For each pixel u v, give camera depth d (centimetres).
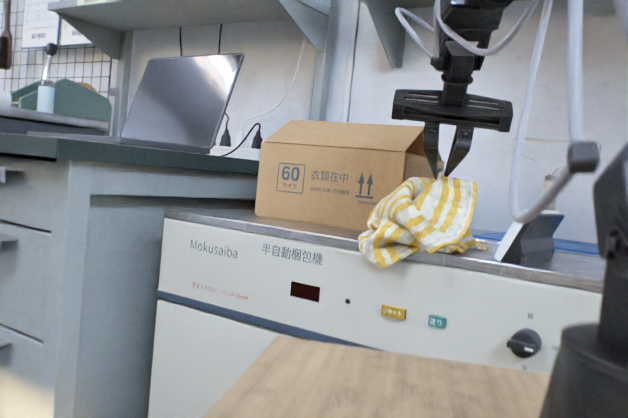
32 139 94.7
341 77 155.5
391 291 81.1
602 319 26.4
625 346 24.4
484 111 75.8
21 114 129.6
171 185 114.8
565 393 25.0
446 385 43.9
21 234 104.4
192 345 101.2
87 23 183.9
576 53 28.5
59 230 97.5
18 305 104.8
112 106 204.8
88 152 96.0
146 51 195.7
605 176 26.0
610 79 121.0
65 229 96.7
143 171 108.8
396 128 103.7
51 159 146.6
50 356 98.8
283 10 149.9
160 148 112.0
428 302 78.2
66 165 96.6
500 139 133.1
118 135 195.7
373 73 150.4
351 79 153.1
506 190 132.4
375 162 97.6
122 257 112.0
